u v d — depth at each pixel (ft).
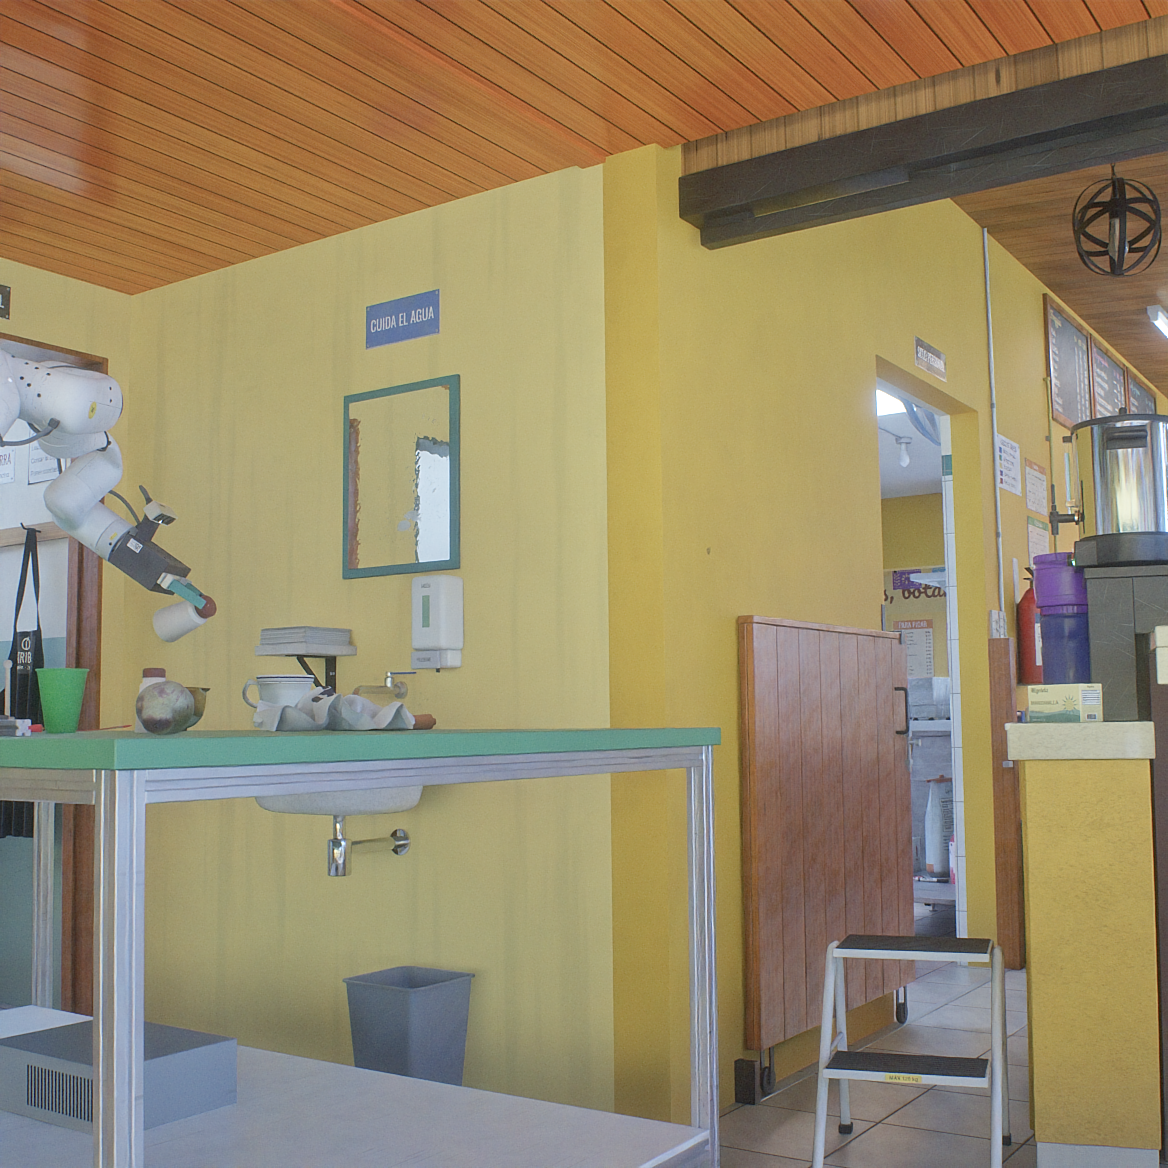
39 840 10.931
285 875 12.254
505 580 11.075
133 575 7.447
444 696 11.350
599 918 10.341
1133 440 9.419
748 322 11.676
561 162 10.907
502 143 10.528
